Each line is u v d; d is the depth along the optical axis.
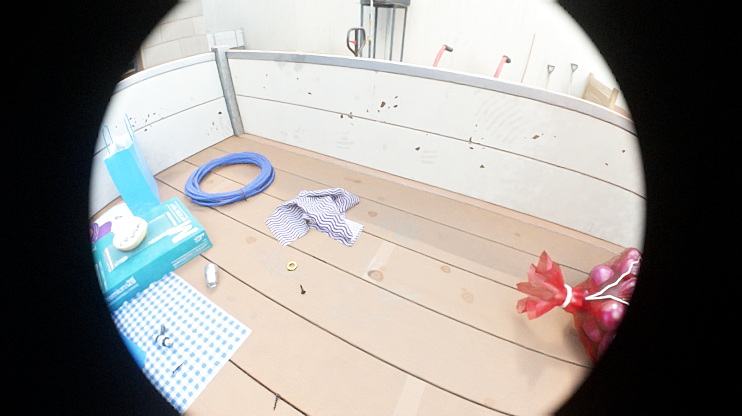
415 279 0.565
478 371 0.411
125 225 0.493
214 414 0.333
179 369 0.380
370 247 0.635
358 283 0.551
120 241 0.467
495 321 0.488
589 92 3.544
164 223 0.581
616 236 0.648
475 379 0.401
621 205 0.597
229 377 0.385
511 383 0.392
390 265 0.593
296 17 5.367
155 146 0.825
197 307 0.480
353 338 0.456
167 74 0.772
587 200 0.643
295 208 0.734
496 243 0.663
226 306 0.489
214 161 0.873
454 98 0.668
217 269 0.538
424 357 0.432
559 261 0.616
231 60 0.938
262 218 0.704
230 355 0.413
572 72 3.645
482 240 0.670
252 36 6.168
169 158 0.890
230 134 1.122
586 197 0.641
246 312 0.483
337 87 0.809
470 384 0.394
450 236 0.678
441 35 4.383
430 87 0.680
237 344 0.431
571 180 0.638
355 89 0.785
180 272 0.543
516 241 0.671
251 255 0.598
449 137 0.743
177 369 0.379
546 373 0.400
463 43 4.299
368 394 0.382
